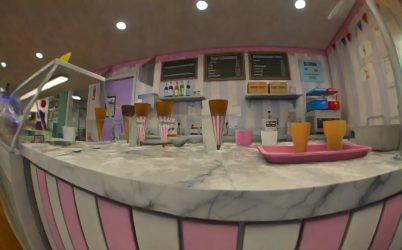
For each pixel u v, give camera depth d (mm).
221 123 347
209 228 189
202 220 198
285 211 139
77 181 196
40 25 1414
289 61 2486
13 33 1166
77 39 2113
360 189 121
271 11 1787
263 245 173
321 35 2012
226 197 152
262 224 179
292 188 141
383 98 1089
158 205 165
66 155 253
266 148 396
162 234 201
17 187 247
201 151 467
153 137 2136
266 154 263
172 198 163
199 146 625
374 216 135
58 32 1769
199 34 2398
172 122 716
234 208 150
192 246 191
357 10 1176
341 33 1725
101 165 219
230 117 2623
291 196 139
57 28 1669
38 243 247
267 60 2557
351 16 1351
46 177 277
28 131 3645
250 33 2302
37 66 2548
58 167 211
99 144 543
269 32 2219
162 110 368
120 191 177
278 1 1591
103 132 3185
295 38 2243
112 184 180
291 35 2193
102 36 2207
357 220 144
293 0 1514
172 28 2242
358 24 1252
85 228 237
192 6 1815
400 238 98
